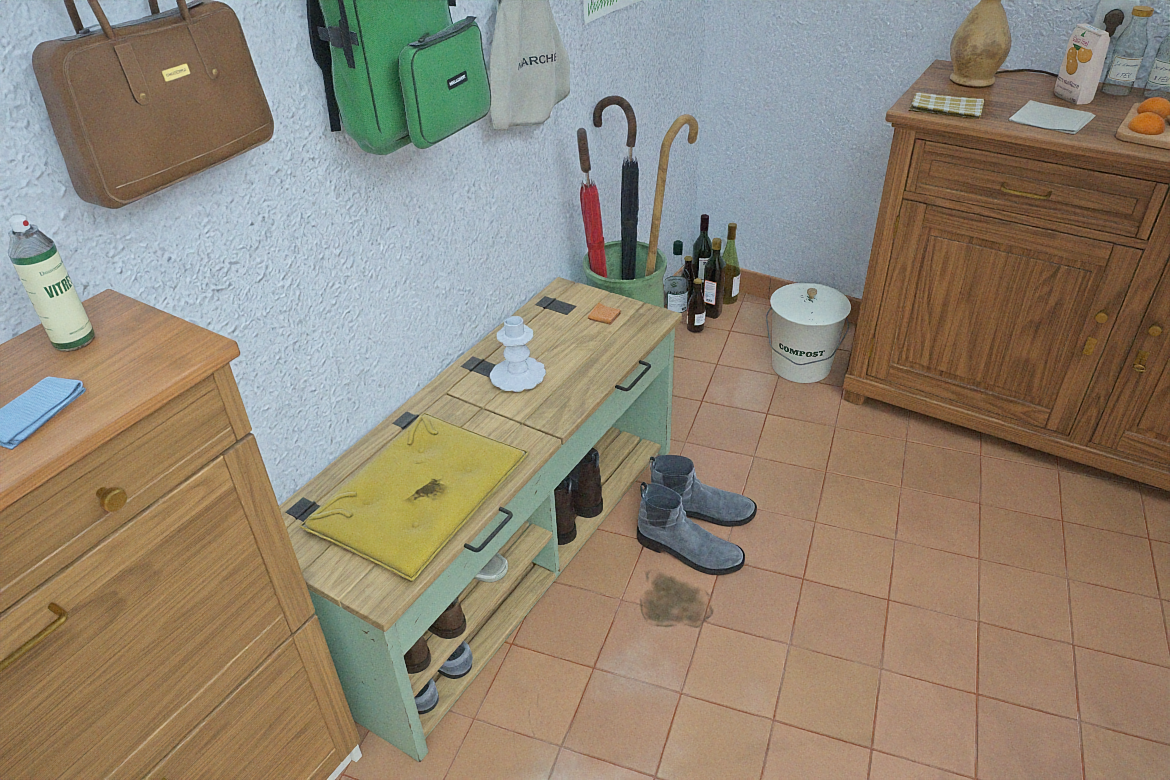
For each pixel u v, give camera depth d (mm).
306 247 1607
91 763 1191
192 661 1295
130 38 1117
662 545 2195
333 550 1633
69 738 1147
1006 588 2097
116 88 1109
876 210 2747
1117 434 2265
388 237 1787
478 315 2149
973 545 2206
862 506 2324
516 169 2096
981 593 2088
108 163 1130
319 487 1767
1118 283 2063
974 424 2468
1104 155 1913
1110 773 1732
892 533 2246
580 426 1920
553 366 2065
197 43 1185
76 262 1246
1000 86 2219
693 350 2905
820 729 1827
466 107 1529
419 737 1760
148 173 1172
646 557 2210
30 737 1095
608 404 2053
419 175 1809
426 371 2038
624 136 2498
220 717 1380
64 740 1141
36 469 977
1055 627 2005
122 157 1139
